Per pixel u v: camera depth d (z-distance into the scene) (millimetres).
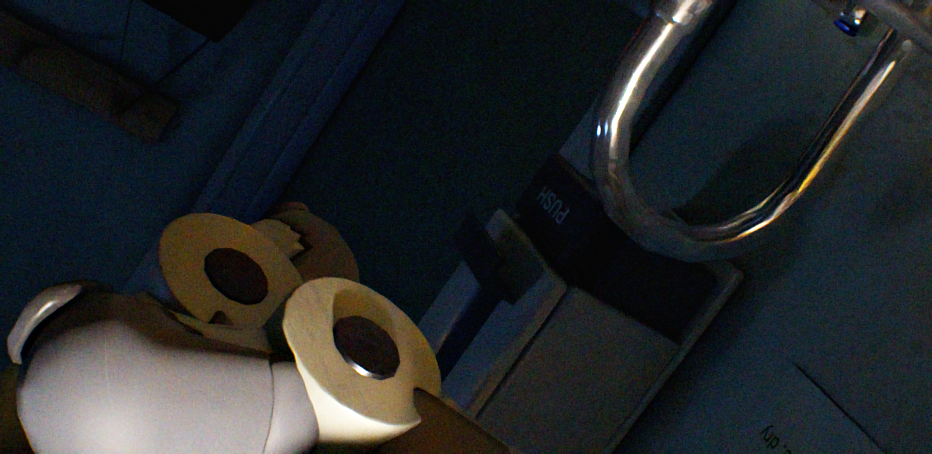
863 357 587
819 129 601
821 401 596
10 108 1740
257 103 1818
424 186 1363
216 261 162
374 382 121
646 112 856
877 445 552
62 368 102
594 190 669
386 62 1685
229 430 109
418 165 1407
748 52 798
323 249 182
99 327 104
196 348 108
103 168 1828
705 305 699
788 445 601
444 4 1596
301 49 1746
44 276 1873
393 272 1324
